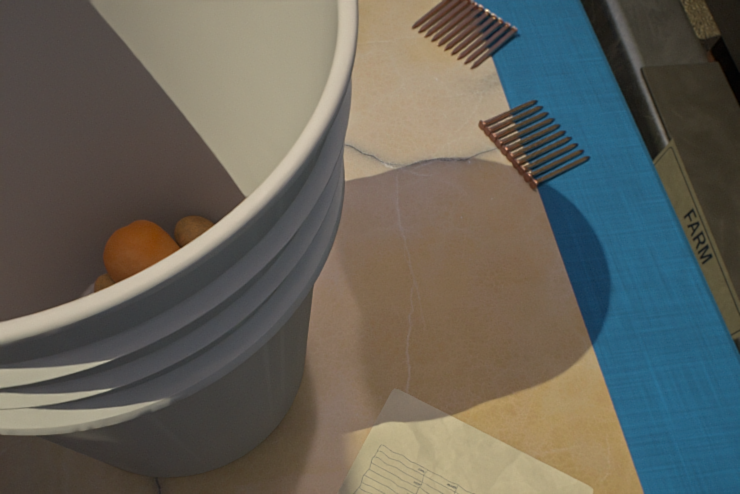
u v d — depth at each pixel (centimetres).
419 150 65.0
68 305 16.6
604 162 64.3
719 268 69.3
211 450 43.0
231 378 30.7
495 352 55.6
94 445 34.1
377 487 50.7
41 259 50.3
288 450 52.1
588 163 64.3
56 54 37.8
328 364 55.2
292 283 26.8
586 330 56.4
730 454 51.8
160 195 52.2
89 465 51.7
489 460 51.6
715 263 69.9
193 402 30.4
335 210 28.6
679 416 53.2
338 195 29.0
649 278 58.7
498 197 62.5
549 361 55.2
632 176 63.6
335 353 55.7
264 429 48.3
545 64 69.9
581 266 59.3
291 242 24.2
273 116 37.2
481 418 53.1
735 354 55.5
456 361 55.3
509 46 71.1
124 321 19.0
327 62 25.5
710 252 70.5
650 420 53.1
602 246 60.2
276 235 21.3
